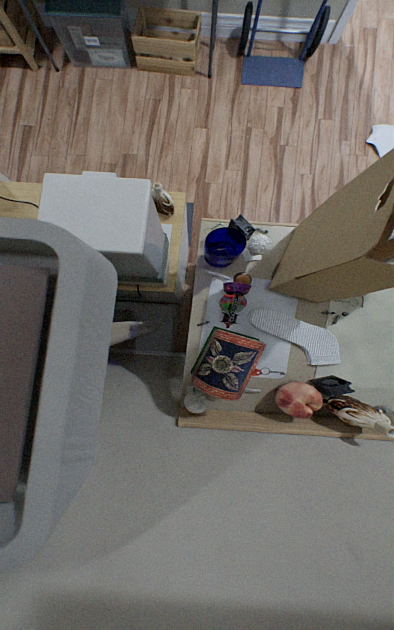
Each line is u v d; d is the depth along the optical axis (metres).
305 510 0.240
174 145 1.295
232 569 0.178
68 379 0.150
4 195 0.703
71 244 0.155
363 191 0.278
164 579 0.168
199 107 1.307
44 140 1.297
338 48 1.327
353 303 0.481
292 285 0.398
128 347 1.204
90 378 0.181
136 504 0.233
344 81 1.316
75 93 1.312
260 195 1.279
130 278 0.555
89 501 0.233
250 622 0.147
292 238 0.481
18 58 1.324
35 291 0.171
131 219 0.334
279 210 1.274
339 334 0.477
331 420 0.453
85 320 0.161
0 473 0.162
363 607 0.159
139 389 0.594
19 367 0.165
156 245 0.449
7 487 0.165
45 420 0.149
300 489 0.270
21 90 1.313
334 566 0.185
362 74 1.318
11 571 0.167
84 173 0.344
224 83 1.315
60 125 1.301
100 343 0.193
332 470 0.309
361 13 1.339
